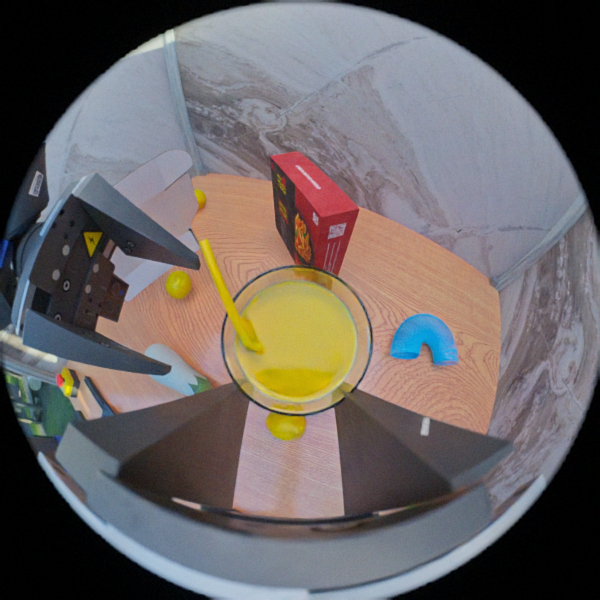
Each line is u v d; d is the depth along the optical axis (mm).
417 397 347
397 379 364
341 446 77
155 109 273
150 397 326
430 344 363
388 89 207
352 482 52
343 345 104
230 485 55
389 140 330
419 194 420
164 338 382
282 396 96
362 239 504
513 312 364
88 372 319
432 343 357
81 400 278
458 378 359
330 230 272
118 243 94
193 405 51
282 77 248
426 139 277
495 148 175
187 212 354
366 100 256
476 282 472
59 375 227
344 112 308
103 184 56
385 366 375
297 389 97
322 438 319
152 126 317
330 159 453
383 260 479
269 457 300
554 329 177
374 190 484
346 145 394
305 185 270
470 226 396
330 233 279
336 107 302
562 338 142
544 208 165
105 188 58
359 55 146
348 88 242
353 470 55
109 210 63
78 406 267
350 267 465
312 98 295
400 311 424
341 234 291
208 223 519
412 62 113
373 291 442
